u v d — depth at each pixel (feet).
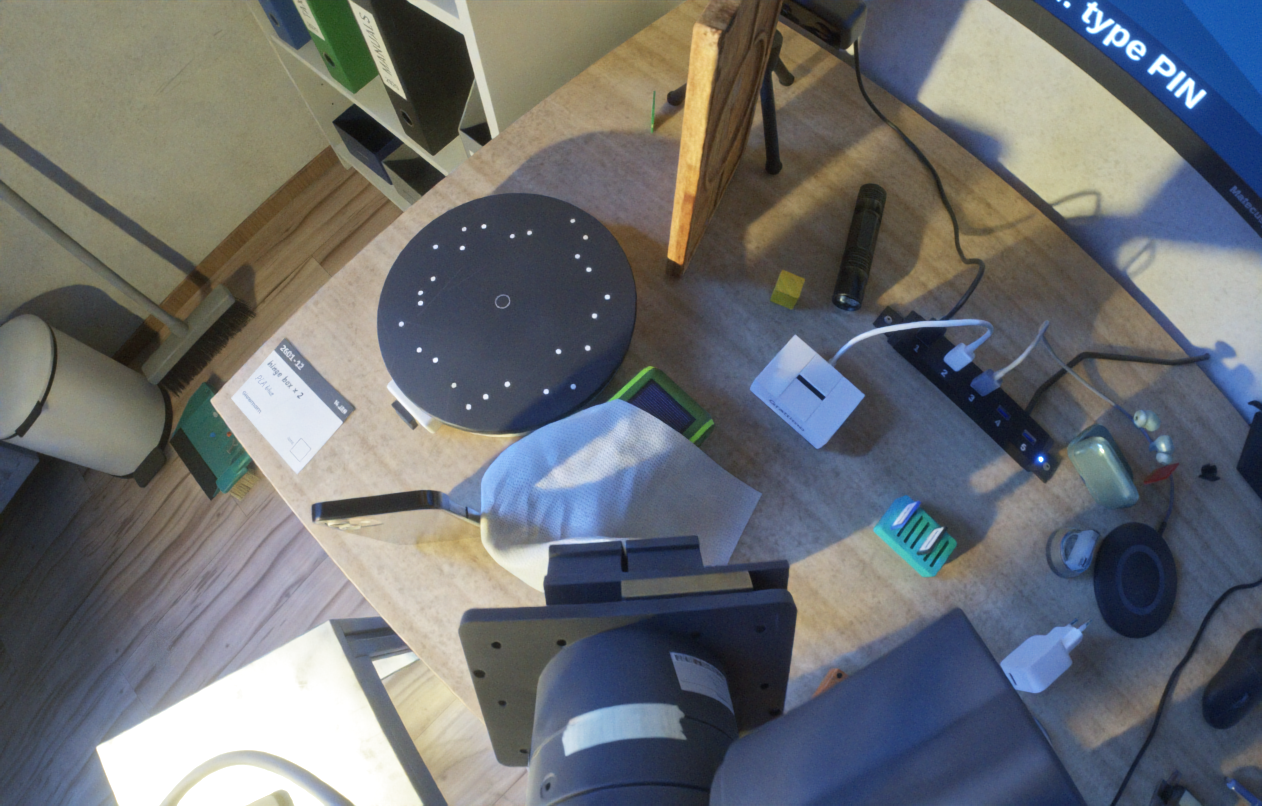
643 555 0.682
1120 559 1.397
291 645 1.700
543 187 1.720
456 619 1.415
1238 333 1.447
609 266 1.515
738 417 1.541
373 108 2.983
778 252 1.663
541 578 1.158
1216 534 1.441
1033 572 1.430
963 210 1.711
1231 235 1.278
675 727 0.480
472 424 1.412
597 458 1.309
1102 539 1.448
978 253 1.671
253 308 4.304
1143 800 1.250
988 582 1.426
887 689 0.325
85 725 3.462
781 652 0.607
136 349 4.171
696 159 1.160
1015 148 1.700
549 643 0.592
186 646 3.650
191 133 3.419
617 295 1.494
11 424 2.726
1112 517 1.463
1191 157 0.902
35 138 2.524
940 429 1.531
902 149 1.768
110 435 3.461
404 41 2.216
